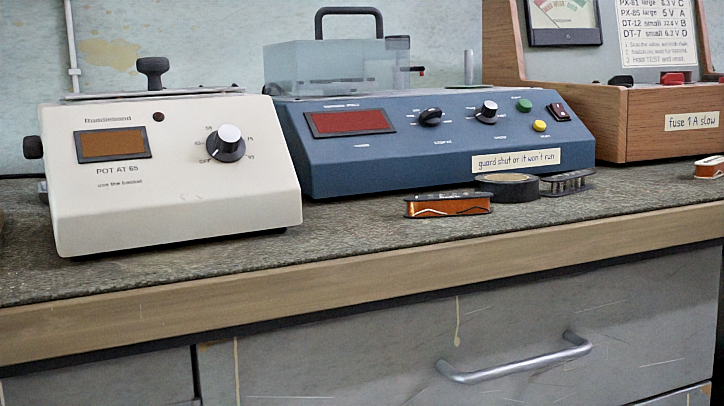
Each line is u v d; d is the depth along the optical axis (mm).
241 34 1005
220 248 487
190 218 479
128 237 462
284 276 442
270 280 438
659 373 658
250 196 496
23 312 382
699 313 666
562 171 746
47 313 387
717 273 667
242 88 549
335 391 517
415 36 1117
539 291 580
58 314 390
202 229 484
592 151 737
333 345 510
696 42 1053
